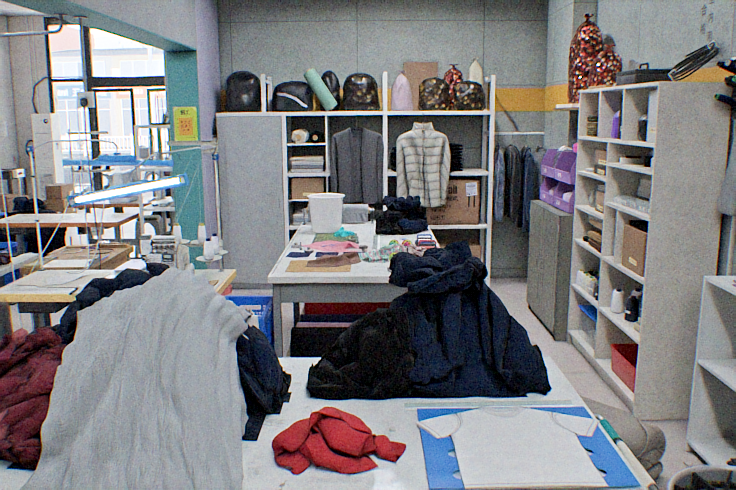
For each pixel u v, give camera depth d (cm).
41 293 334.8
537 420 180.2
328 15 625.1
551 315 486.3
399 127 645.6
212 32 605.3
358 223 522.6
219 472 150.0
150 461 149.7
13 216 603.6
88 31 1222.3
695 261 338.3
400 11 624.0
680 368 349.9
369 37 628.9
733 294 304.9
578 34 491.9
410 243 408.2
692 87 320.9
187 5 520.8
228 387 162.2
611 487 149.2
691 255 337.6
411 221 475.1
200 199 575.1
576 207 457.3
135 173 725.0
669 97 322.0
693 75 364.1
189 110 560.0
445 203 608.2
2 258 396.9
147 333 159.7
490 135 602.4
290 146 644.1
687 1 369.4
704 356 311.1
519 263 671.7
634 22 447.1
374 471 157.9
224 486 148.2
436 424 178.7
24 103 1244.9
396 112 598.7
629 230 369.2
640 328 346.7
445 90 598.2
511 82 636.4
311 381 201.7
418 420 184.5
